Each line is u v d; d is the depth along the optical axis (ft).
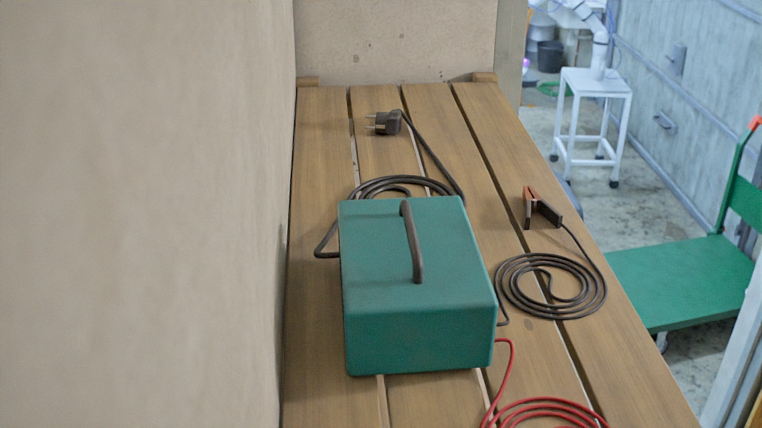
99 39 0.536
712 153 13.468
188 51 0.911
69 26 0.467
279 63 2.794
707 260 11.464
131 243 0.615
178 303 0.797
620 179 15.646
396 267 2.208
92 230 0.510
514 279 2.619
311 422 2.009
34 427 0.378
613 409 2.045
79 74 0.489
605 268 2.678
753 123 11.176
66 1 0.460
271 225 2.144
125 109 0.610
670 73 15.059
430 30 4.321
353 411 2.050
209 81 1.078
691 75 14.046
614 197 14.935
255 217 1.692
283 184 2.794
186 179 0.878
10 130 0.371
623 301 2.499
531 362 2.231
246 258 1.475
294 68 4.176
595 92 14.093
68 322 0.449
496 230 2.912
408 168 3.381
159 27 0.745
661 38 15.360
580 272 2.639
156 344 0.683
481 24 4.329
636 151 16.910
